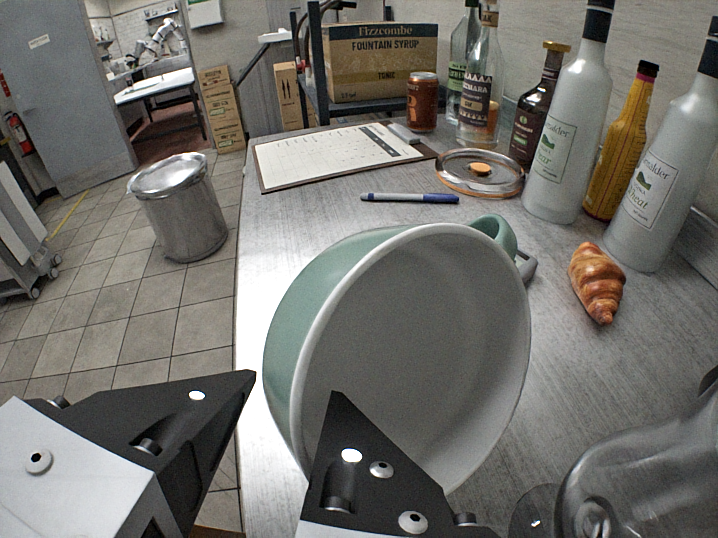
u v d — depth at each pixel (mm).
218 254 1767
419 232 101
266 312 309
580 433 200
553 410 218
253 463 202
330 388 163
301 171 522
